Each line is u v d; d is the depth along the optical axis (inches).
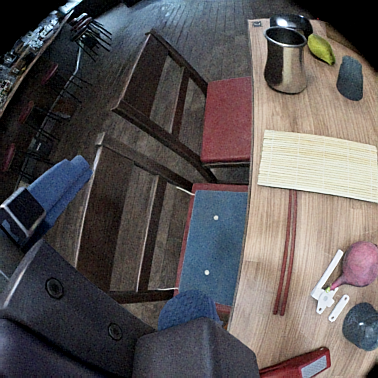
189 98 55.97
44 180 2.26
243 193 24.99
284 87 14.57
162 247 50.17
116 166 20.39
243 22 54.25
